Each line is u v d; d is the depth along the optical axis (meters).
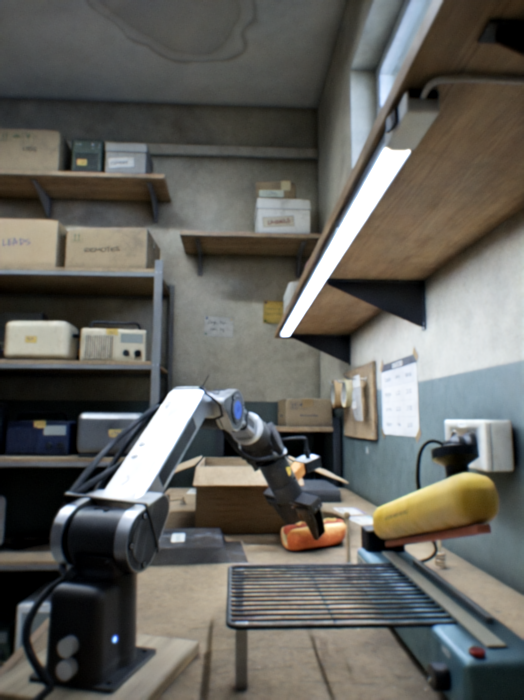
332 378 2.353
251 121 2.857
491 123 0.576
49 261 2.301
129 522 0.518
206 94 2.766
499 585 0.834
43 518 2.532
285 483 1.017
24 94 2.773
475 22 0.430
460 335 1.024
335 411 2.275
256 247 2.627
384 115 0.567
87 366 2.197
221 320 2.704
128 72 2.594
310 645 0.609
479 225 0.876
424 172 0.690
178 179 2.792
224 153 2.793
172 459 0.637
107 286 2.507
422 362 1.229
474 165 0.670
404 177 0.704
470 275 0.984
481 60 0.475
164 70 2.578
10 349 2.279
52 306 2.668
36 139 2.515
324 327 1.847
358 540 1.142
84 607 0.490
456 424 0.912
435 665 0.472
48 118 2.798
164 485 0.617
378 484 1.590
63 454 2.255
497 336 0.880
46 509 2.538
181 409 0.692
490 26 0.429
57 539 0.533
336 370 2.263
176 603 0.746
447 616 0.534
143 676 0.505
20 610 2.070
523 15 0.422
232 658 0.575
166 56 2.478
